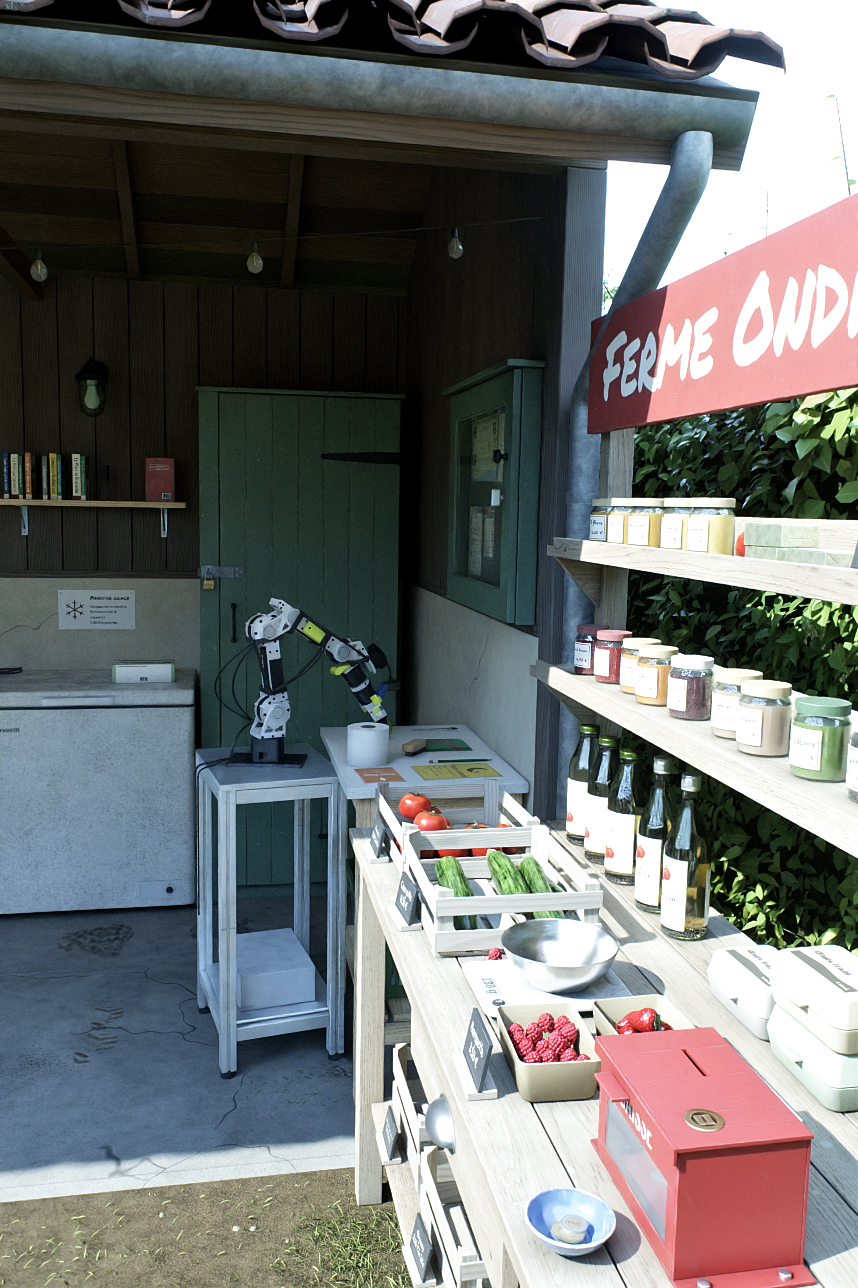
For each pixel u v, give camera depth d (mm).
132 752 3836
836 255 1376
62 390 4208
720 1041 1141
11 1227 2261
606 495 2261
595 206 2409
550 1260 996
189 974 3458
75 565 4301
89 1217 2297
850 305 1346
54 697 3746
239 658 3969
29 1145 2529
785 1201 979
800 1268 986
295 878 3265
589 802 2109
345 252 4339
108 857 3867
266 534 3931
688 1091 1041
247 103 1729
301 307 4342
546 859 1976
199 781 3098
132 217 3958
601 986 1530
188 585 4396
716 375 1710
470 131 1808
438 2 1901
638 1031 1333
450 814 2315
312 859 4120
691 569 1585
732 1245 974
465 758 2923
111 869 3874
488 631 3105
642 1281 972
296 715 4037
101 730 3806
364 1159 2339
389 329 4420
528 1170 1131
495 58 1884
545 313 2546
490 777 2723
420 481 4146
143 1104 2710
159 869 3908
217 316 4285
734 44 1934
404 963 1636
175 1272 2139
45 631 4310
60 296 4164
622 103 1787
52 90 1675
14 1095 2739
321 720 4058
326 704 4054
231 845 2756
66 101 1687
